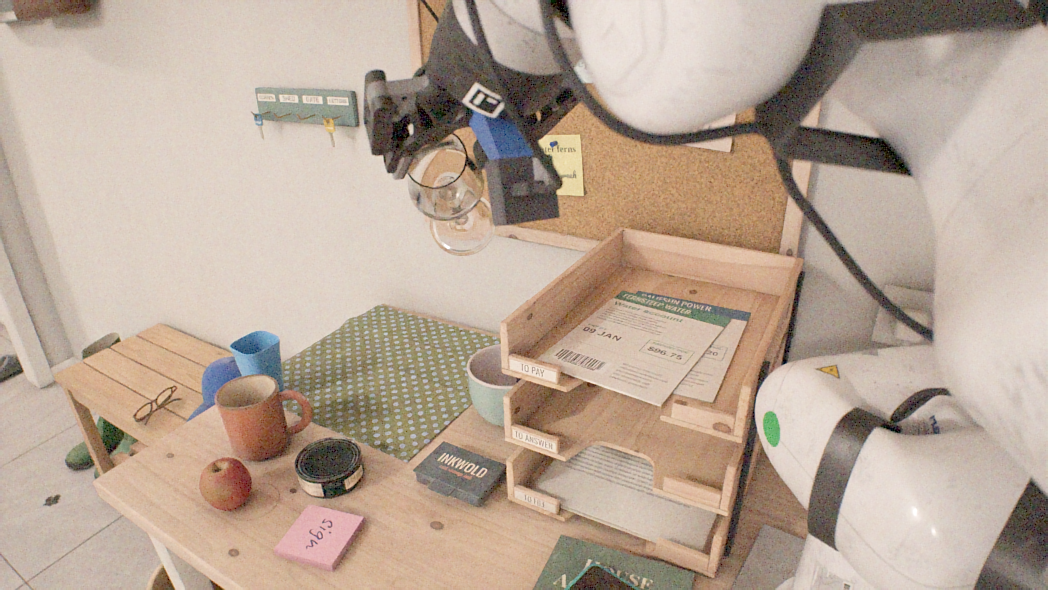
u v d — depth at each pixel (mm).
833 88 262
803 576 536
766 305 788
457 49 304
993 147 198
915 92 230
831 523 365
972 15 189
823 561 503
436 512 740
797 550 663
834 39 190
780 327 667
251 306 1533
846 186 758
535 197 342
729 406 598
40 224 2061
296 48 1116
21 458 1904
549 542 697
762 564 648
